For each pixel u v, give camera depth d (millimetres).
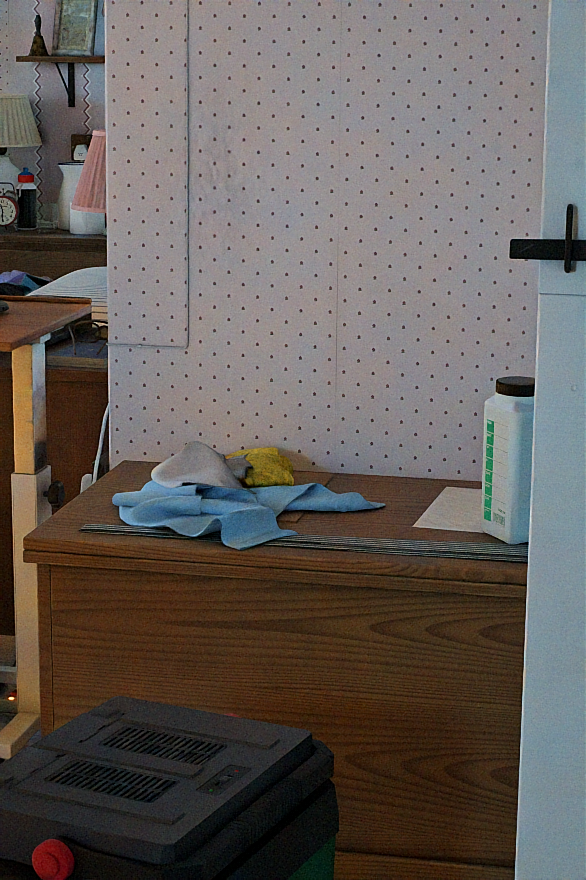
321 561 2562
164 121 3035
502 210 2955
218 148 3026
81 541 2631
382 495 2894
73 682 2697
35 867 1836
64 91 6205
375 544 2611
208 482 2776
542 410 1646
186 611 2637
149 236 3082
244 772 1981
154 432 3153
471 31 2905
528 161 2930
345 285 3032
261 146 3011
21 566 3118
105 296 4067
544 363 1637
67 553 2640
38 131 6253
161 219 3071
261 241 3045
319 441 3098
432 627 2568
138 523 2696
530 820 1731
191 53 3002
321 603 2593
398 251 3003
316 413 3088
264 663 2630
